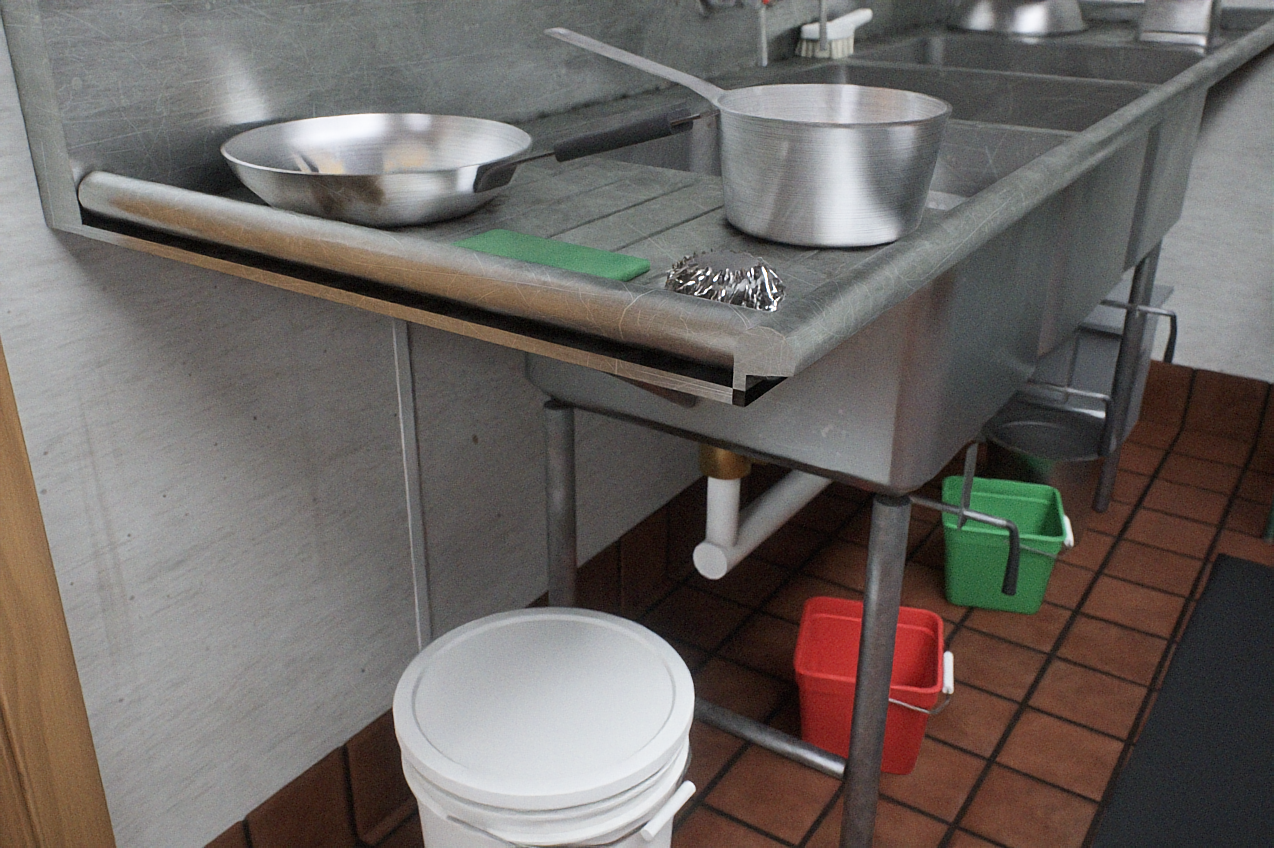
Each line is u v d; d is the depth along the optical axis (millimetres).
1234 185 2496
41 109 940
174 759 1254
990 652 1918
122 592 1148
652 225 981
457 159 1120
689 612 2014
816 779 1642
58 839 1139
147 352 1108
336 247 809
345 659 1445
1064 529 1955
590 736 1155
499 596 1694
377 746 1522
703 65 1719
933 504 1369
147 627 1183
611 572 1936
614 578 1949
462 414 1525
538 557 1756
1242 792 1622
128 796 1214
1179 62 2040
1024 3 2254
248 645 1304
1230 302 2578
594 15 1473
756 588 2085
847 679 1579
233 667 1293
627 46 1548
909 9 2317
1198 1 2083
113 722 1176
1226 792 1621
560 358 728
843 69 1915
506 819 1106
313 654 1395
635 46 1563
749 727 1419
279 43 1086
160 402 1133
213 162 1056
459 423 1524
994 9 2272
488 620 1328
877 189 894
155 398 1128
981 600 2022
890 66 1876
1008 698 1812
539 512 1730
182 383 1149
